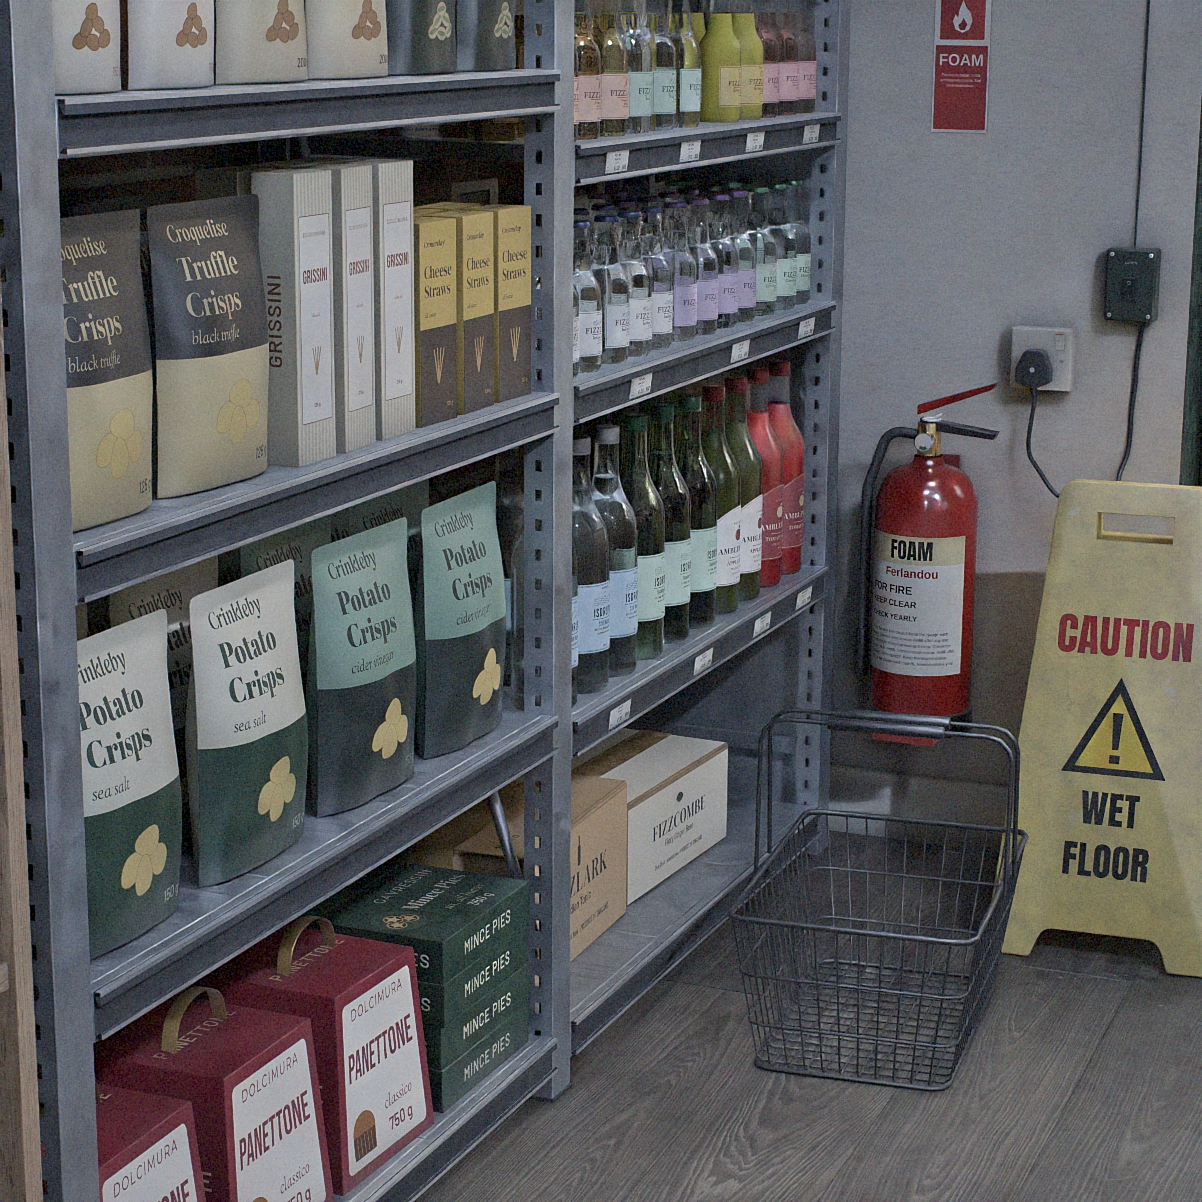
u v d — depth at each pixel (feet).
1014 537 12.425
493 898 9.403
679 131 10.119
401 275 8.207
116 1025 6.931
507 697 9.982
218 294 7.269
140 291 6.963
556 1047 9.764
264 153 9.478
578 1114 9.735
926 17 12.072
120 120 6.581
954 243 12.242
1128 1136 9.582
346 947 8.837
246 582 7.731
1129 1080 10.076
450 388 8.600
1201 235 11.932
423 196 10.857
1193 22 11.609
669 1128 9.621
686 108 10.342
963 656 12.229
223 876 7.670
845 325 12.535
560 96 9.027
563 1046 9.883
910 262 12.344
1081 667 11.337
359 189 7.907
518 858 9.963
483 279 8.758
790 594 11.802
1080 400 12.163
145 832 7.131
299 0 7.454
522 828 10.313
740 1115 9.737
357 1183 8.551
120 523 6.916
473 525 9.066
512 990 9.540
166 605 7.799
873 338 12.493
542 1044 9.710
